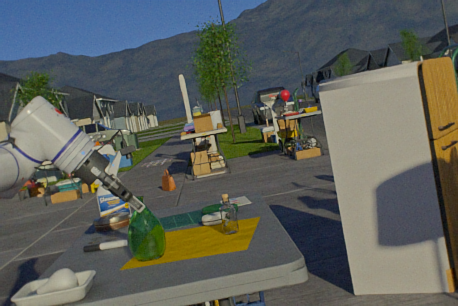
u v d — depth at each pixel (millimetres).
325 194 7319
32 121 1554
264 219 1932
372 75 3417
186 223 2108
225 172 11963
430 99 3286
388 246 3496
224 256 1546
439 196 3340
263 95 16853
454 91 3703
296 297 3785
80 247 2044
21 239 8268
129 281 1474
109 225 2270
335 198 6930
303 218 6150
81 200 11812
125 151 1635
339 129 3529
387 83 3374
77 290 1374
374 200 3496
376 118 3427
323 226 5619
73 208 10734
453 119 3609
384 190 3463
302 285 4001
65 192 12425
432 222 3369
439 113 3387
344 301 3556
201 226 2014
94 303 1356
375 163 3464
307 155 11836
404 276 3479
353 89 3462
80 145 1582
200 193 9553
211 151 16069
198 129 11779
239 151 16712
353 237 3581
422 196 3374
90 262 1776
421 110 3314
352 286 3795
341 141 3534
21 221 10266
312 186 8131
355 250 3586
